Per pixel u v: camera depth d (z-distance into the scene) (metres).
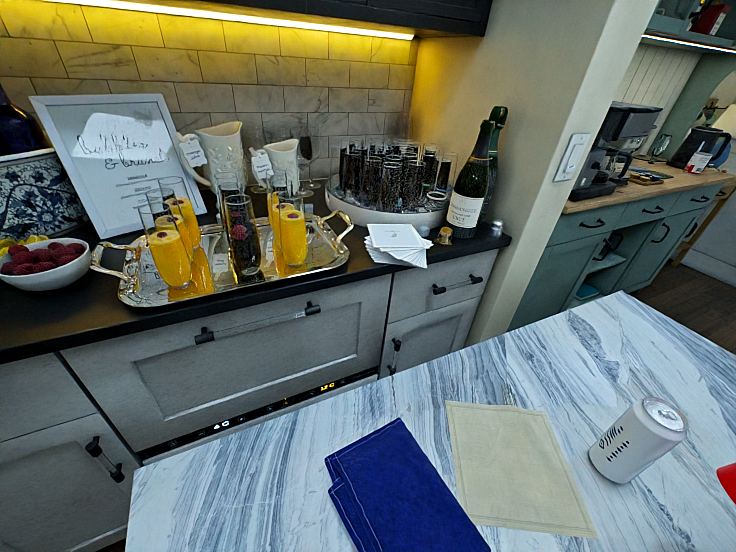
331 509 0.473
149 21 0.788
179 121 0.925
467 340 1.191
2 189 0.640
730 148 2.219
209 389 0.755
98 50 0.777
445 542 0.437
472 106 0.946
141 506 0.461
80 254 0.614
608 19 0.608
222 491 0.483
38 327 0.519
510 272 0.963
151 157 0.803
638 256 1.876
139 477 0.491
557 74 0.711
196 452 0.527
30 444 0.616
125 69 0.816
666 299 2.289
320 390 0.956
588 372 0.723
